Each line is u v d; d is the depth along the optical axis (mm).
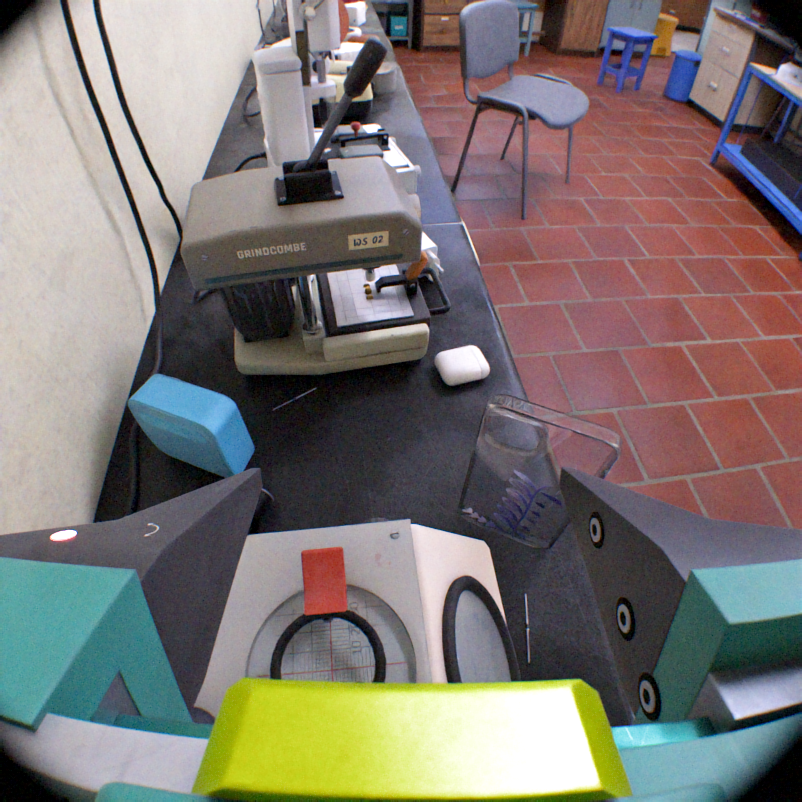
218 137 894
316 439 446
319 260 388
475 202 2277
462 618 261
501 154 2565
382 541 264
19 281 313
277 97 583
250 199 383
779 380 1563
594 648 331
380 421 460
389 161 678
